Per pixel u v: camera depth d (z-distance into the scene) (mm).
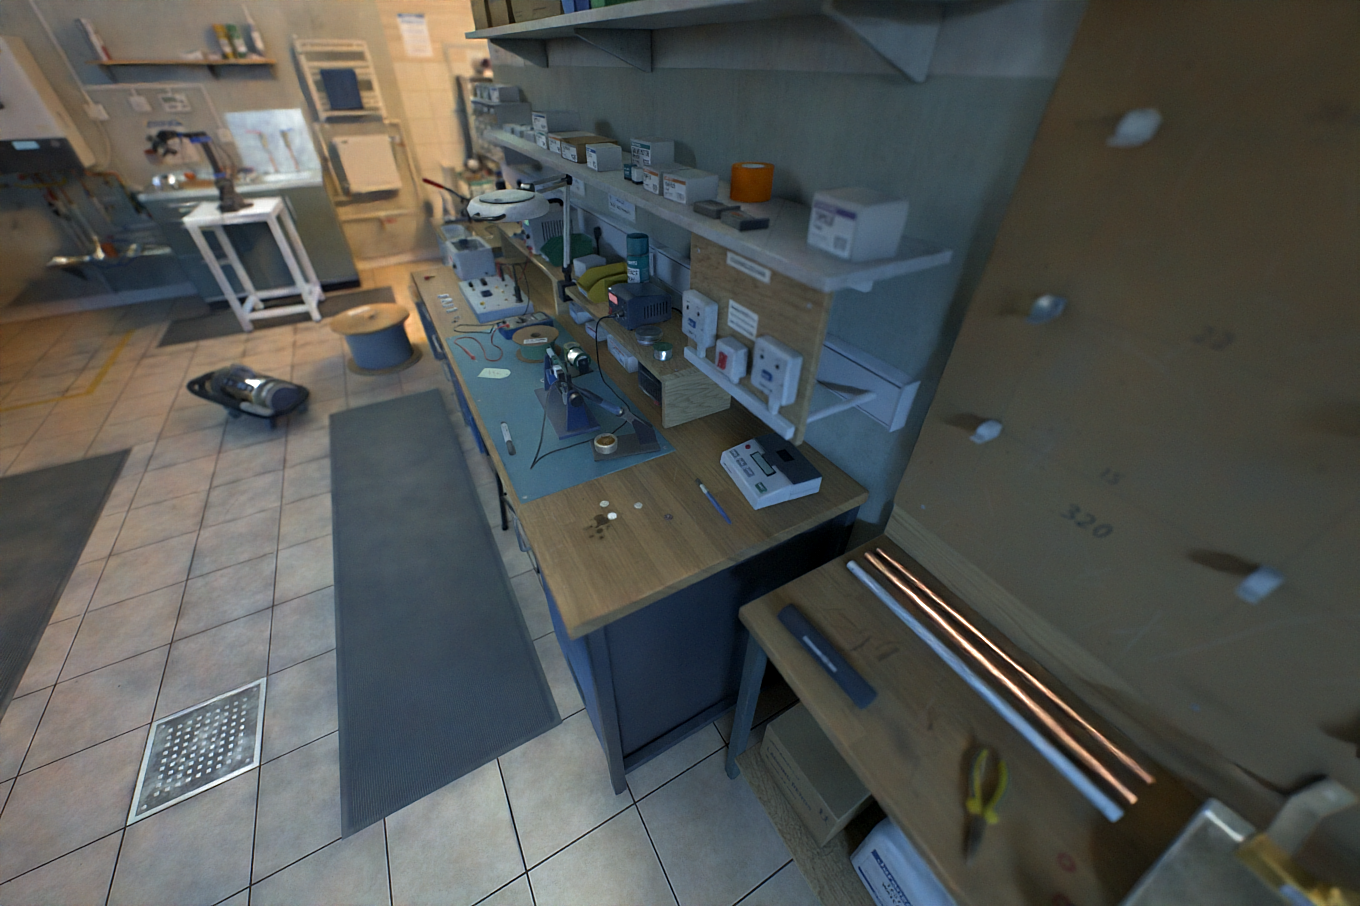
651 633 1047
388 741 1478
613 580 909
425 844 1287
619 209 1764
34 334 3693
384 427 2739
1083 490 691
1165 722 699
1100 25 538
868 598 946
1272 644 566
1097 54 547
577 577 914
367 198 4514
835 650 827
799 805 1152
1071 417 676
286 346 3525
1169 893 609
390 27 4018
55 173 3571
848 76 850
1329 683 535
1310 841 598
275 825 1320
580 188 2019
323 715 1541
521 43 1870
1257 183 476
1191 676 644
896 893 965
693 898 1203
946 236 786
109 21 3333
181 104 3660
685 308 1013
